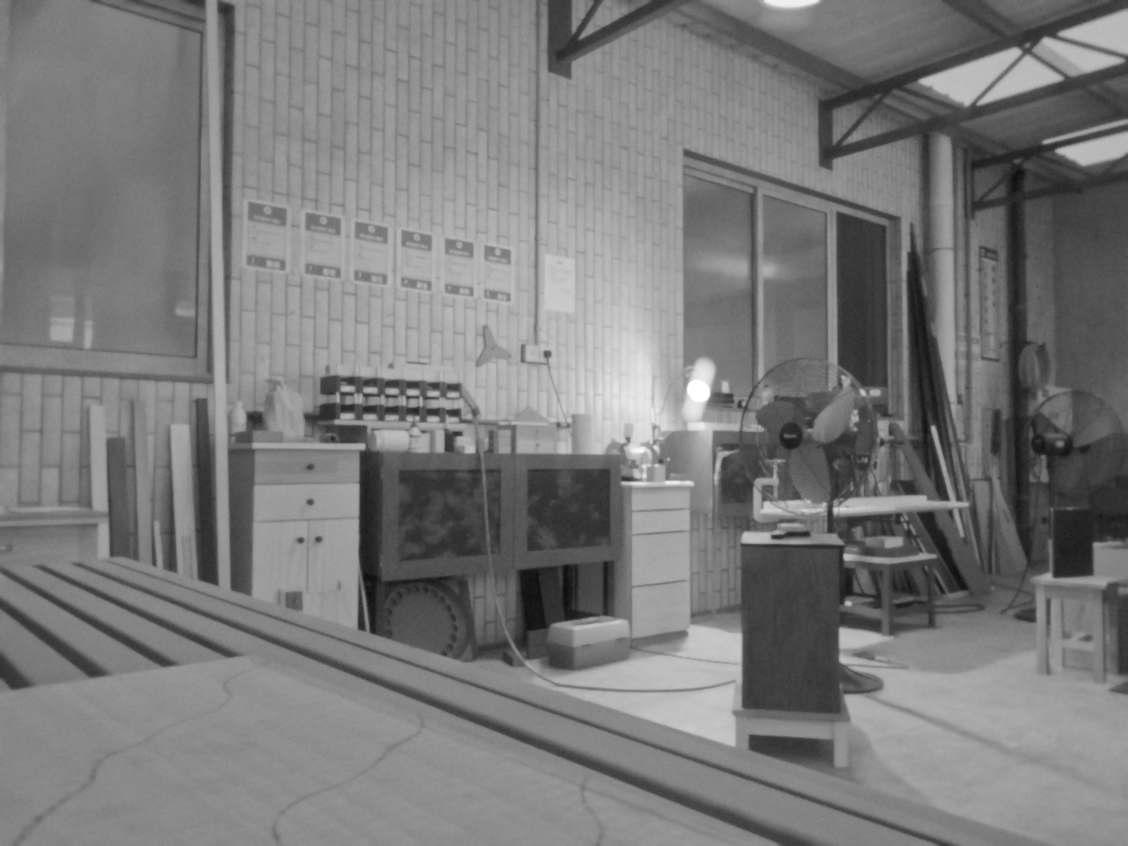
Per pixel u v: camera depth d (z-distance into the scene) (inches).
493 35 185.46
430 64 175.68
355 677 14.87
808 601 112.67
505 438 166.16
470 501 159.32
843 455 148.30
